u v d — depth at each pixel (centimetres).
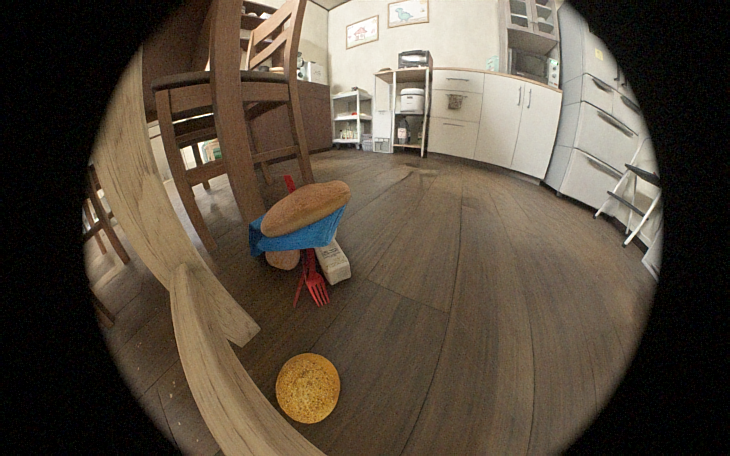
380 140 159.3
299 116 43.9
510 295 21.6
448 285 25.1
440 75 101.7
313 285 22.8
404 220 43.6
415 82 142.6
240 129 22.4
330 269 23.6
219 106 17.0
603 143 35.8
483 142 112.6
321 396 10.1
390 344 17.5
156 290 16.3
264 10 61.3
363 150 188.0
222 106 17.5
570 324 13.3
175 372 7.4
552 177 85.9
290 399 9.1
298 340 17.2
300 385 10.4
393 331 19.0
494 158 113.5
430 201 55.2
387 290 24.8
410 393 12.3
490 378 11.9
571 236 35.4
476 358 14.5
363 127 194.2
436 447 6.9
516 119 87.6
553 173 84.4
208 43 19.1
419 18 98.2
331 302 22.7
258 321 18.5
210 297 10.2
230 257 29.2
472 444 6.2
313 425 9.0
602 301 12.8
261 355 14.5
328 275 23.6
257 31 33.0
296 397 9.4
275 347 15.8
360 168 99.0
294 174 92.1
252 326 15.9
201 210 52.3
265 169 71.1
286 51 30.6
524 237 36.1
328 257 25.4
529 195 71.9
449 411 10.0
